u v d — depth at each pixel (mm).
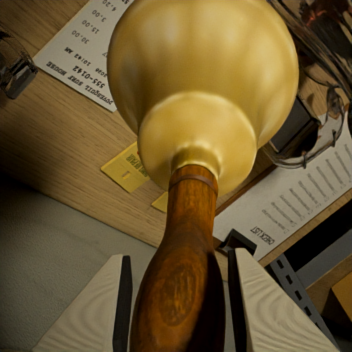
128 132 584
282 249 1024
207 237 187
